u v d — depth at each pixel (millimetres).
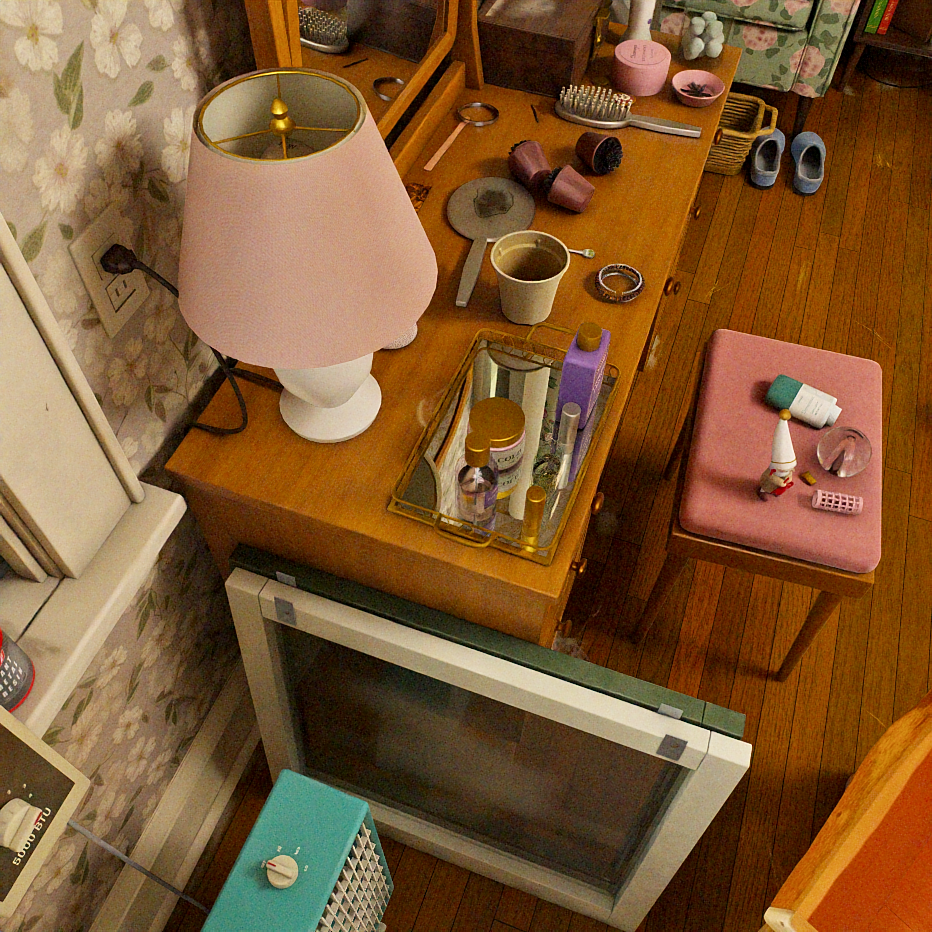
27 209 692
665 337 2089
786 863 1395
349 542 947
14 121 653
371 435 968
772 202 2403
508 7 1342
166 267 899
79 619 851
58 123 697
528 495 833
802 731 1525
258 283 713
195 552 1147
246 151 807
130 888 1210
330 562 1004
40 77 665
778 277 2221
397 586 991
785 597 1680
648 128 1320
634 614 1655
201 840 1392
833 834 862
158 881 1071
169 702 1201
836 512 1261
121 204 801
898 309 2158
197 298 758
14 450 732
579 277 1125
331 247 703
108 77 735
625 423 1930
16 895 690
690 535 1294
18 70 642
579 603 1668
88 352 818
